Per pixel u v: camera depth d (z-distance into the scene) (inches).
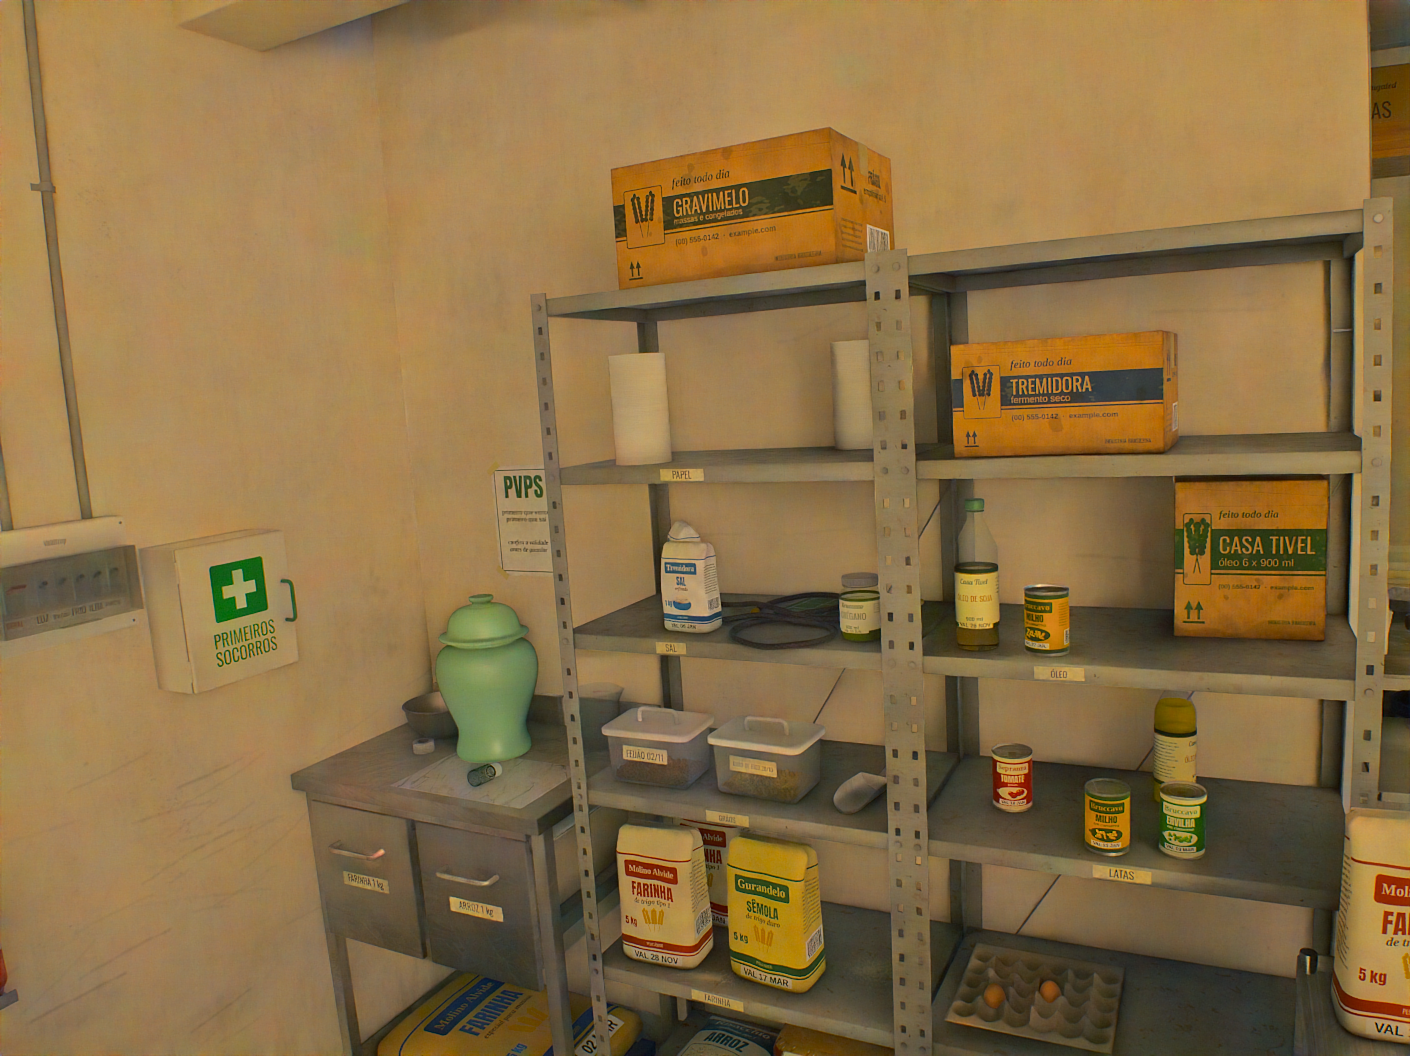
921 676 68.57
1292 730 74.60
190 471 86.45
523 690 95.29
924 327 82.98
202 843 87.33
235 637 84.61
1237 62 69.78
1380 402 53.99
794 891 78.34
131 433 81.48
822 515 89.56
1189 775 71.64
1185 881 62.64
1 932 71.73
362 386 104.32
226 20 83.77
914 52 79.95
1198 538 67.32
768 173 70.15
